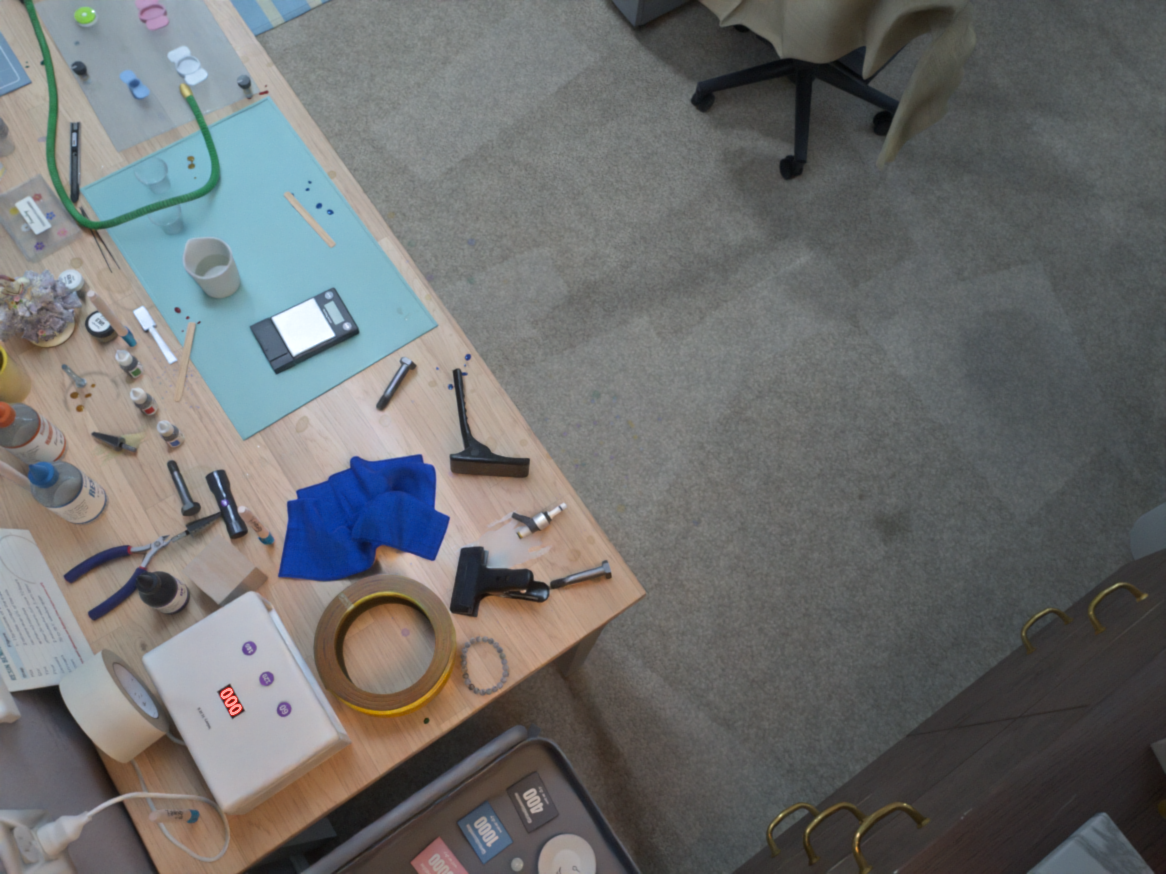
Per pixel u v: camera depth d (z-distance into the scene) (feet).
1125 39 8.548
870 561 6.750
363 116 7.765
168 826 3.622
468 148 7.724
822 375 7.226
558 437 6.922
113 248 4.437
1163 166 8.095
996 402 7.240
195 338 4.302
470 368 4.344
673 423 7.016
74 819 2.937
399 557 4.027
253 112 4.734
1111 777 3.710
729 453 6.963
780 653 6.488
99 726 3.372
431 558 4.030
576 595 4.019
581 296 7.328
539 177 7.672
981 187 7.907
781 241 7.609
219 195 4.561
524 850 3.988
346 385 4.277
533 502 4.146
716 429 7.021
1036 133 8.132
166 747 3.717
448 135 7.755
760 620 6.557
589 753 6.190
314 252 4.489
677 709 6.319
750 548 6.727
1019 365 7.361
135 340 4.264
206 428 4.168
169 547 3.981
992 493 6.985
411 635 3.920
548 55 8.094
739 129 7.956
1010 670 5.635
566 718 6.255
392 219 7.455
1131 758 3.740
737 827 6.093
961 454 7.075
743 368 7.205
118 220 4.351
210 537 4.006
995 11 8.568
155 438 4.138
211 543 3.793
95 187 4.533
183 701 3.498
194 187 4.567
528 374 7.077
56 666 3.609
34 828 2.914
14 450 3.831
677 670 6.406
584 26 8.223
